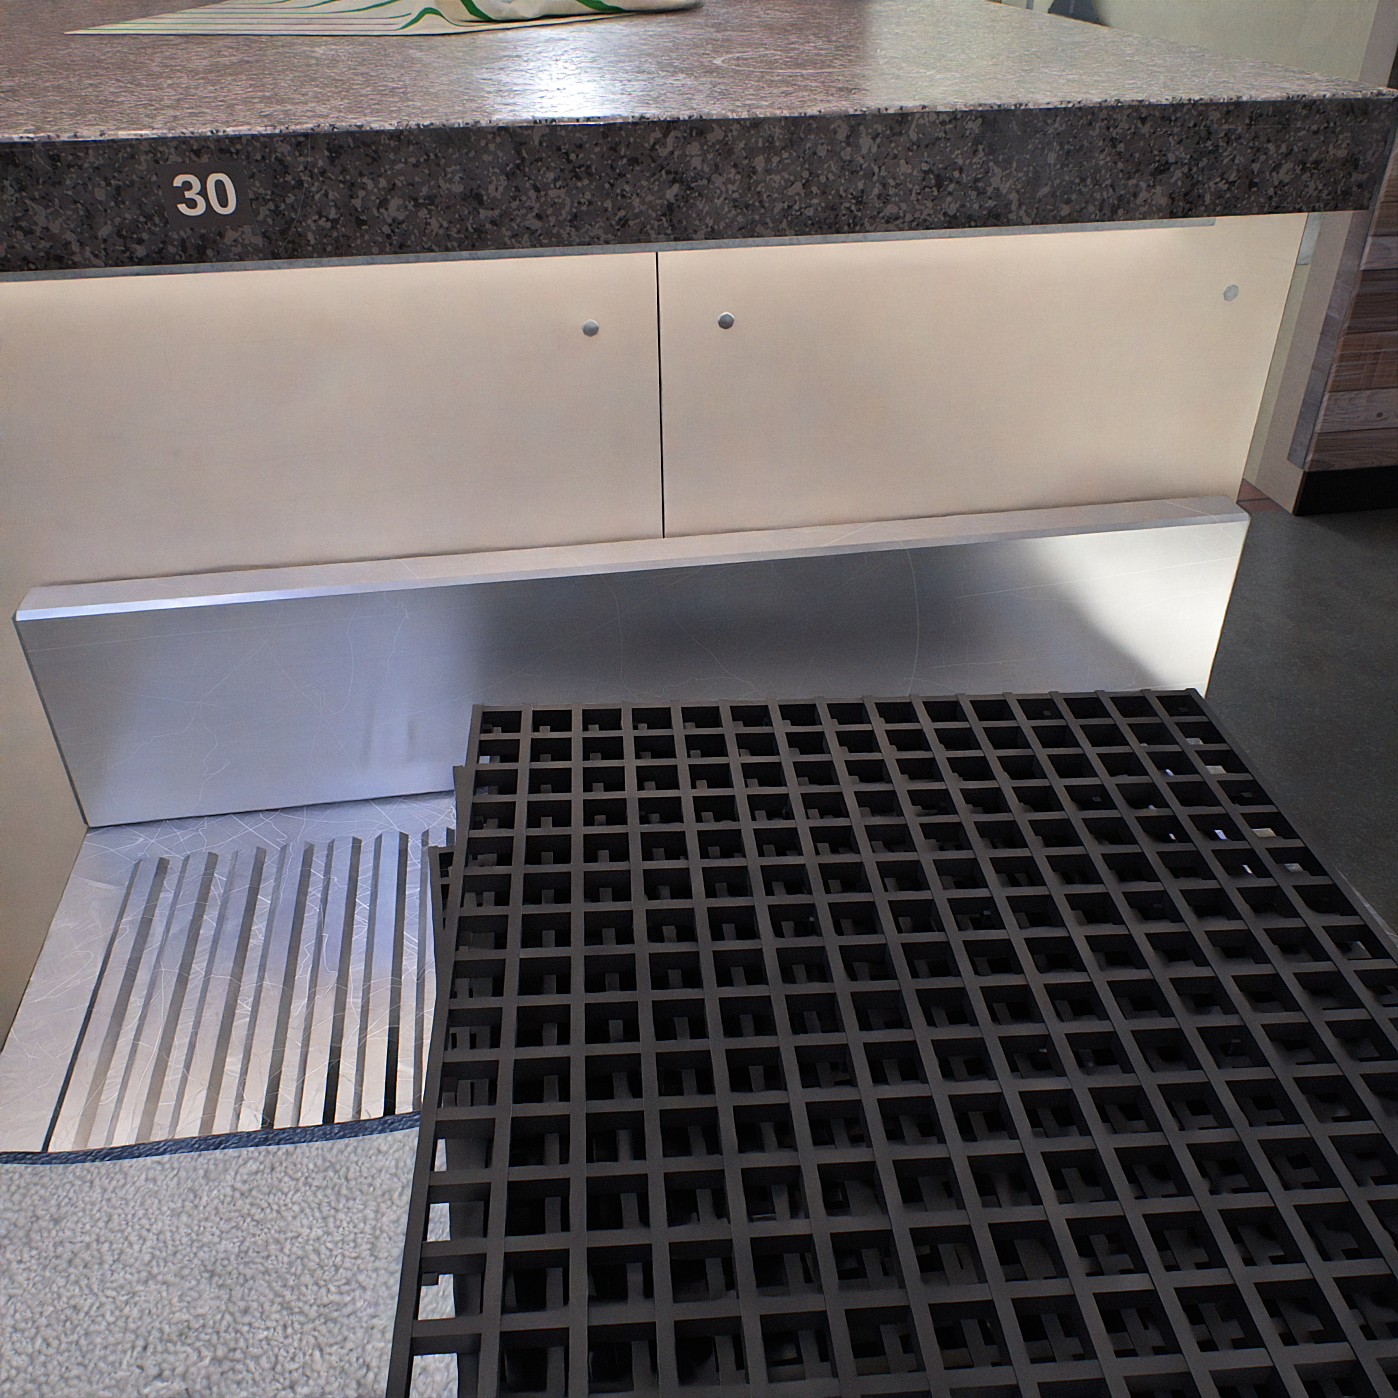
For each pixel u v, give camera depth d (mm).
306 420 544
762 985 406
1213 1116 345
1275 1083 350
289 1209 413
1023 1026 363
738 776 461
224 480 552
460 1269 301
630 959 385
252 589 554
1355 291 2416
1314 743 1967
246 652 564
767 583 589
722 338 554
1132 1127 348
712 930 426
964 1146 327
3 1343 376
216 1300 388
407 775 615
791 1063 348
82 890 567
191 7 886
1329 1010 371
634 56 618
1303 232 572
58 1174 426
